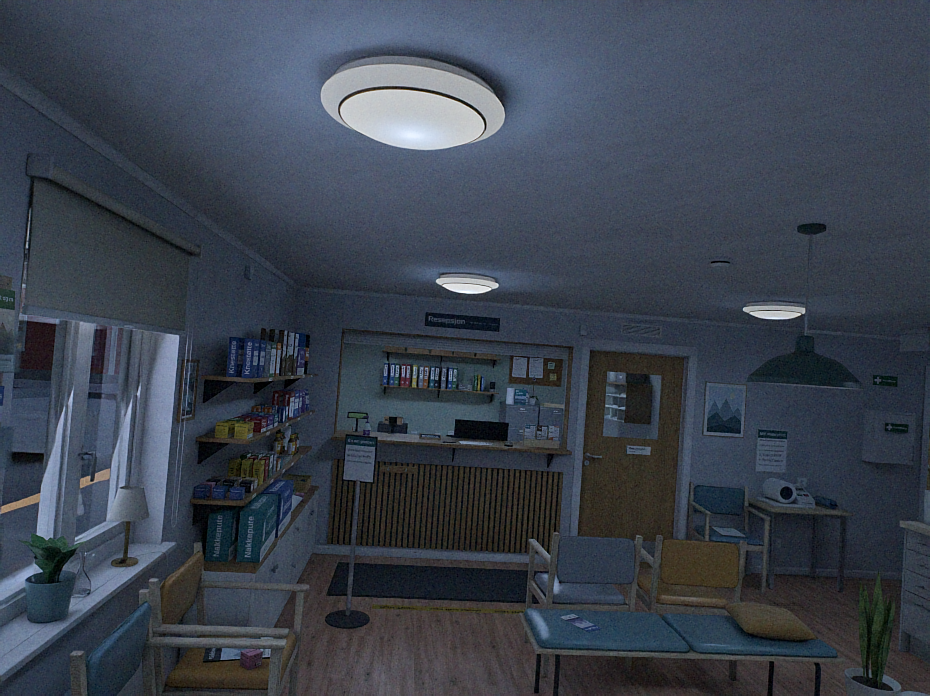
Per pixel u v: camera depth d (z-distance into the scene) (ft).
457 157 6.402
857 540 20.290
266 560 11.473
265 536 11.397
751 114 4.914
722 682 12.300
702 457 19.861
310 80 4.884
